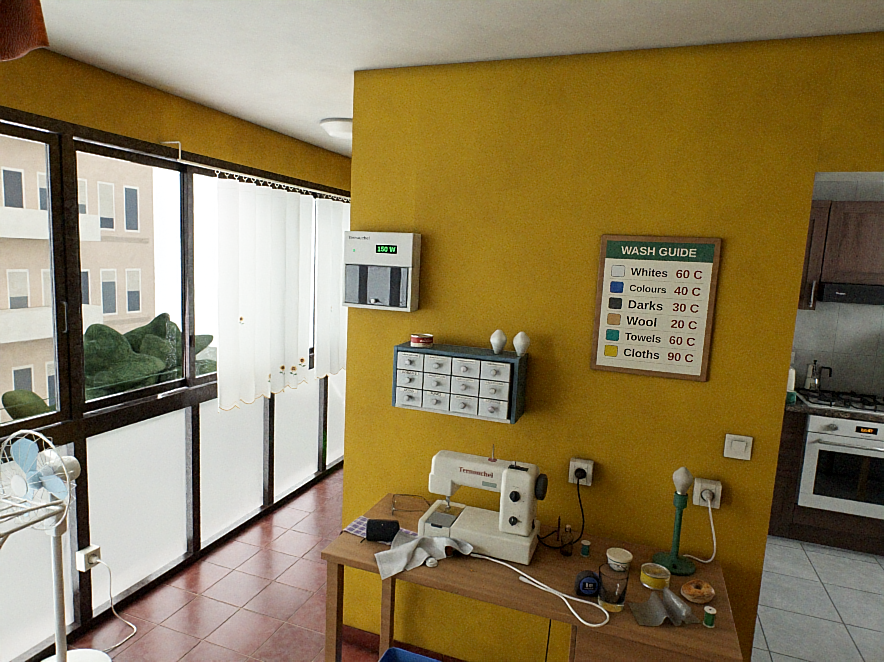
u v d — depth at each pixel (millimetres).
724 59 1813
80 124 2330
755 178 1819
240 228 3151
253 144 3329
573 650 1642
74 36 2025
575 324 2067
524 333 2042
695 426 1962
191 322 3013
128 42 2060
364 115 2267
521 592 1696
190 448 3081
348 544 1927
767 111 1788
